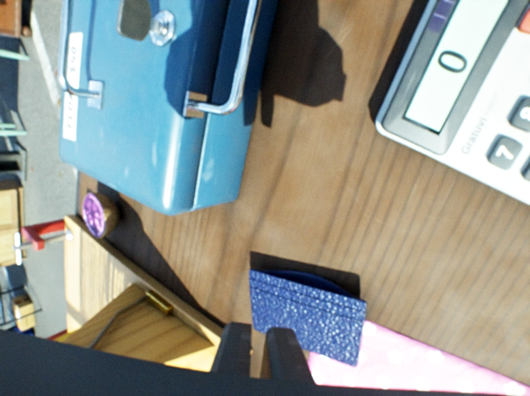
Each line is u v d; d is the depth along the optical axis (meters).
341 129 0.217
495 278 0.177
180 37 0.170
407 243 0.205
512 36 0.143
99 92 0.217
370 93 0.201
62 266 2.228
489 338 0.183
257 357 0.296
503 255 0.173
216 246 0.299
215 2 0.170
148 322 0.306
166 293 0.341
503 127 0.153
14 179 2.571
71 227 0.434
